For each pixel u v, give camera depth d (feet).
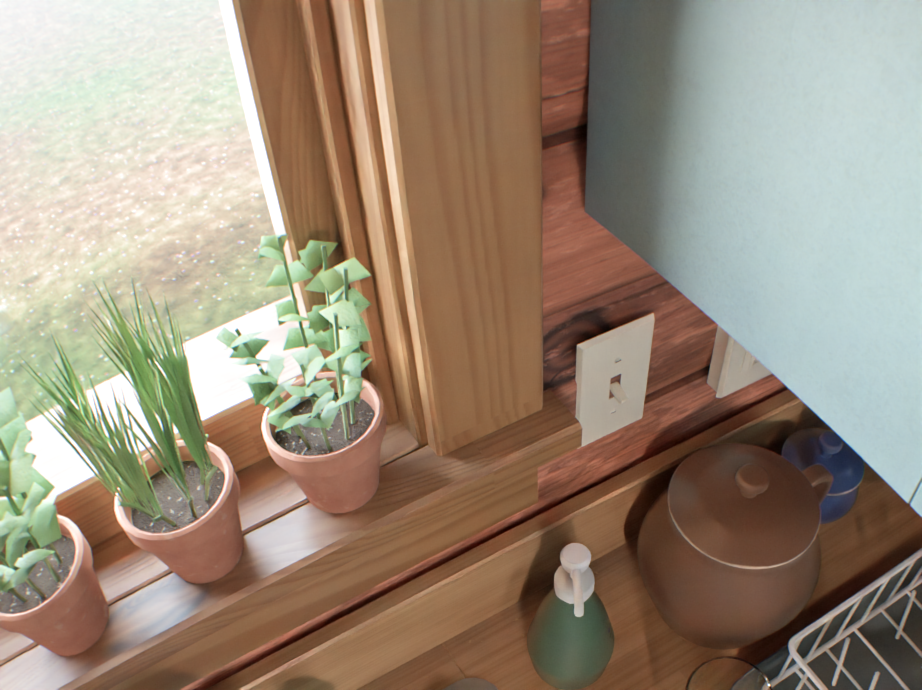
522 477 2.278
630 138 1.456
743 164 1.243
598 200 1.661
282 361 1.526
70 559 1.648
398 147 1.317
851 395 1.308
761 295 1.380
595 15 1.331
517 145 1.439
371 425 1.755
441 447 1.988
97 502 1.797
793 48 1.016
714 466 2.382
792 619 2.479
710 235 1.414
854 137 1.020
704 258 1.464
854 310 1.204
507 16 1.212
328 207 1.579
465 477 1.981
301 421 1.645
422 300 1.613
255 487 1.980
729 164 1.271
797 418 2.902
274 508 1.945
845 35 0.927
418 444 2.041
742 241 1.349
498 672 2.647
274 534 1.904
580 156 1.701
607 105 1.458
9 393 1.320
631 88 1.370
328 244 1.543
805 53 1.003
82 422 1.459
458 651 2.688
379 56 1.175
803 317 1.316
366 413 1.837
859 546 2.877
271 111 1.349
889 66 0.899
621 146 1.493
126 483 1.490
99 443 1.389
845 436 1.371
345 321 1.489
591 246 1.849
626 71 1.354
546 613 2.382
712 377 2.517
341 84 1.319
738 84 1.149
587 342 2.106
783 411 2.802
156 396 1.342
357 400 1.647
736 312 1.465
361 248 1.627
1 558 1.582
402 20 1.129
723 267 1.430
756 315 1.420
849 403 1.321
